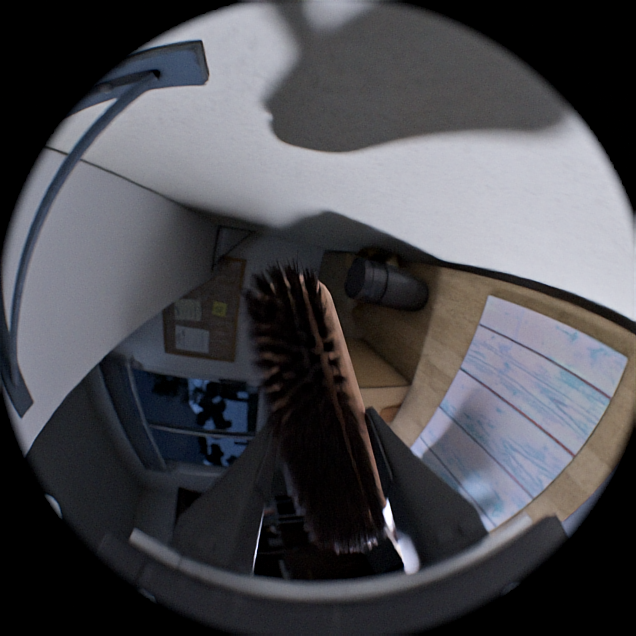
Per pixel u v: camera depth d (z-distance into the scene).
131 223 0.180
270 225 0.523
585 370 0.088
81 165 0.051
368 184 0.137
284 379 0.089
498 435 0.183
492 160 0.052
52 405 0.056
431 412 0.315
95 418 0.863
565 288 0.124
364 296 0.329
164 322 0.907
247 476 0.052
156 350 0.948
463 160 0.064
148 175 0.139
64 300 0.085
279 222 0.442
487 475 0.172
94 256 0.123
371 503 0.068
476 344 0.255
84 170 0.058
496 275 0.263
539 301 0.163
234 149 0.105
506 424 0.177
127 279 0.207
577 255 0.062
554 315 0.141
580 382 0.092
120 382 0.880
